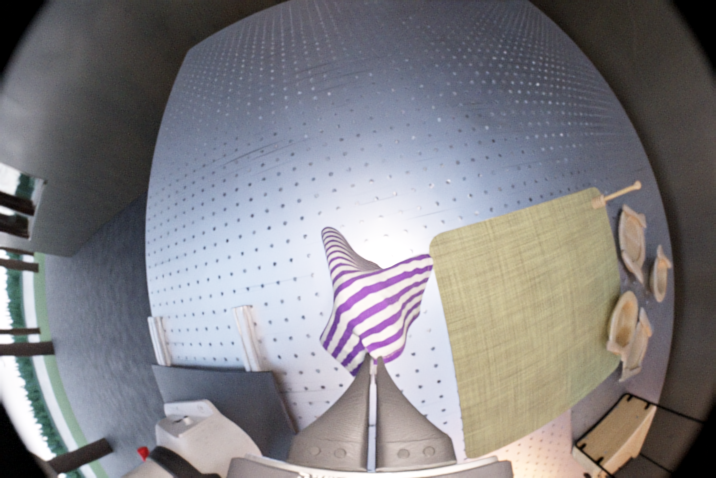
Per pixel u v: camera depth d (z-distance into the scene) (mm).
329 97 317
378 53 326
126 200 1320
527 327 233
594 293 222
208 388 237
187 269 301
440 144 286
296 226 287
